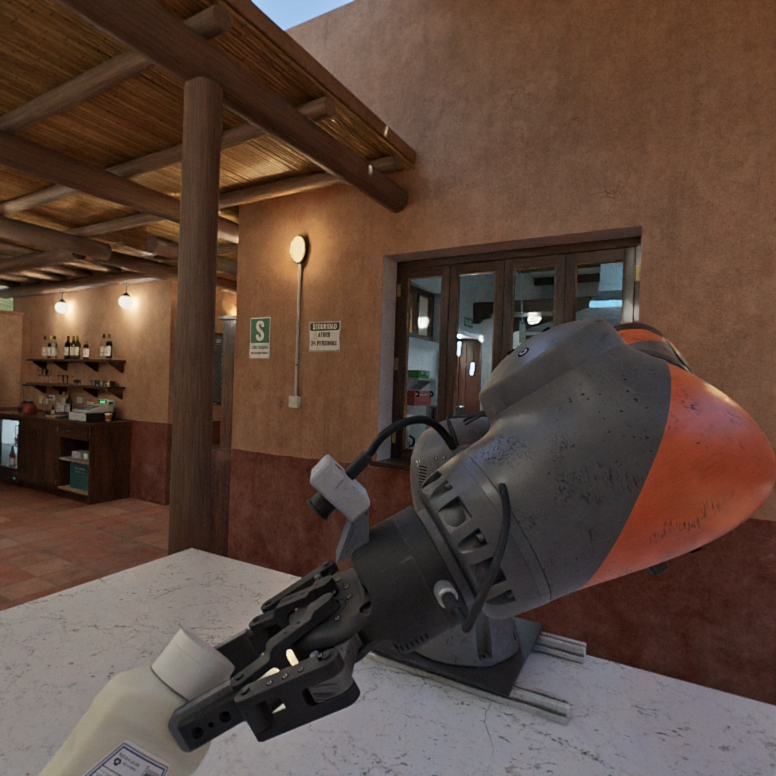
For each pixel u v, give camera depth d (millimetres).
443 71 2938
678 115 2330
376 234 3158
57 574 3577
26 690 854
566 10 2590
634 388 279
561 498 270
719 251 2243
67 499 5704
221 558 1511
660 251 2361
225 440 4033
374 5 3187
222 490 4043
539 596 279
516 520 271
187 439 1769
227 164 3050
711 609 2241
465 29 2872
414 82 3034
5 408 7100
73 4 1429
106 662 945
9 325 7109
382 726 795
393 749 746
